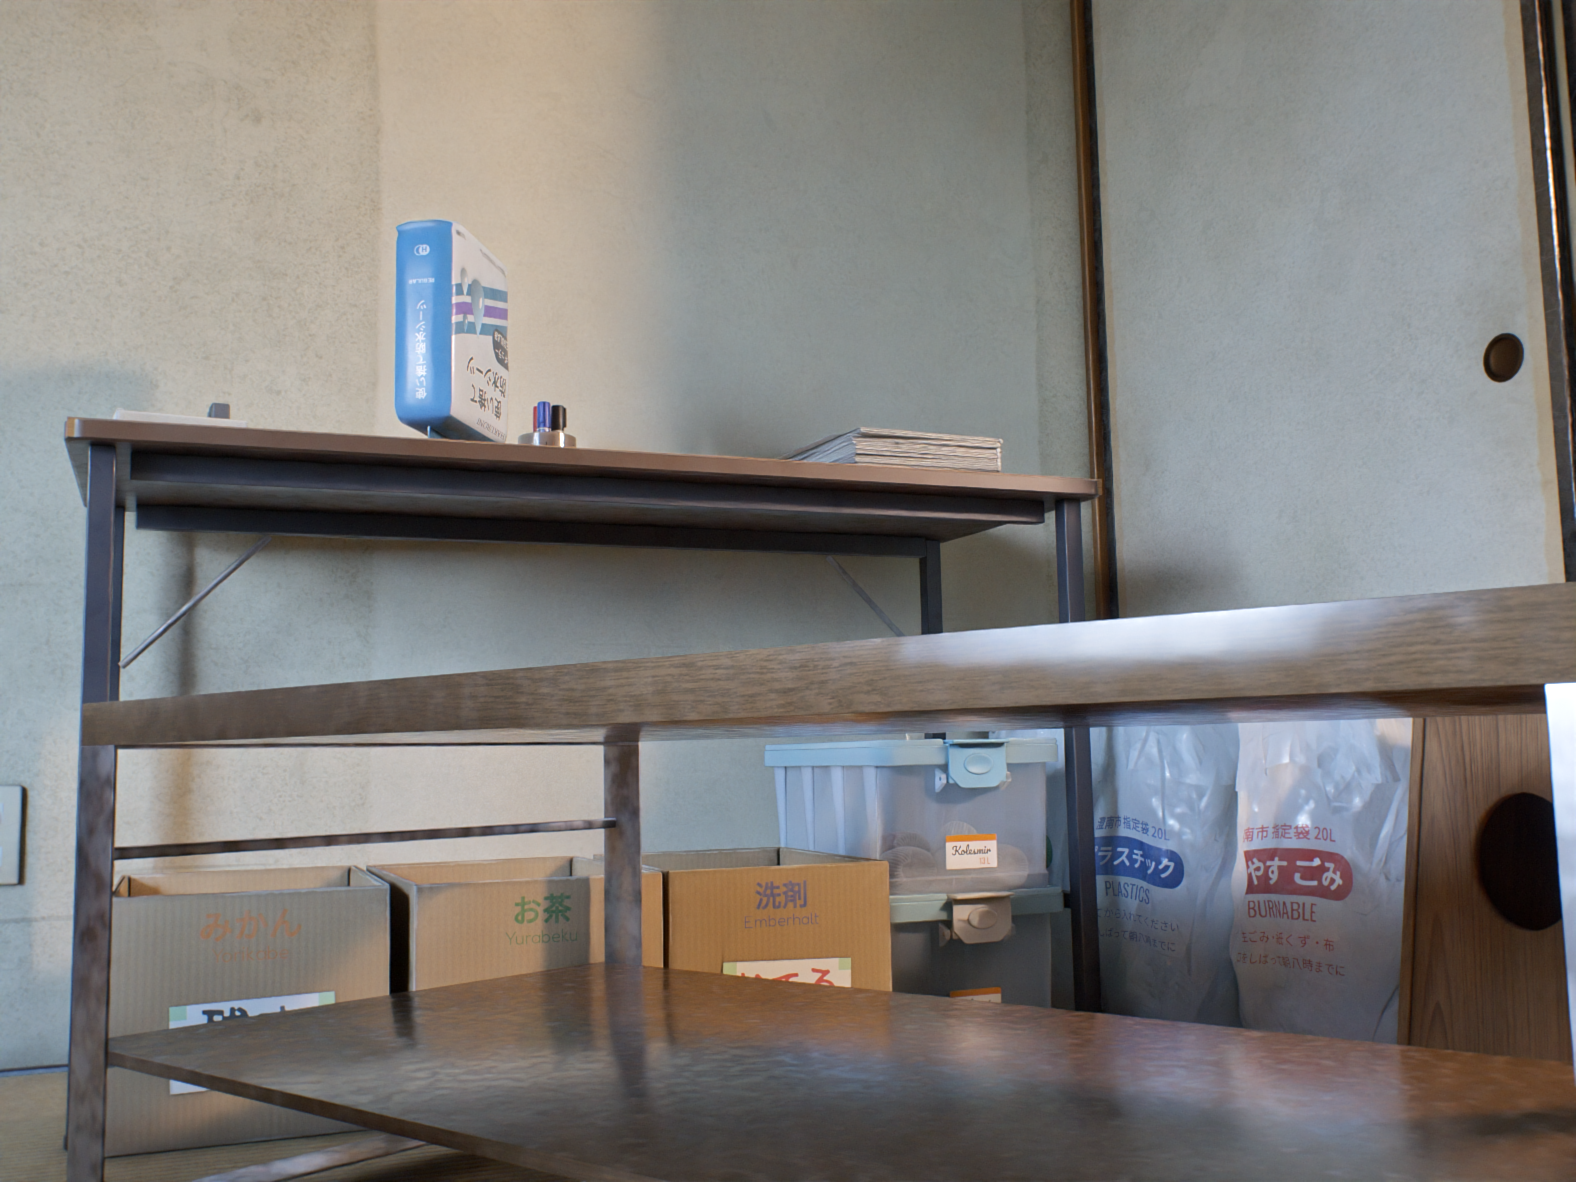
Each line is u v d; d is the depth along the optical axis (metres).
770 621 2.454
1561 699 0.539
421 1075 1.095
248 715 1.109
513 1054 1.167
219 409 1.741
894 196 2.632
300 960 1.602
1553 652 0.542
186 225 2.179
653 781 2.349
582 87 2.435
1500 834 1.642
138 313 2.141
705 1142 0.888
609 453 1.822
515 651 2.291
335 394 2.232
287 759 2.150
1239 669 0.618
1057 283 2.741
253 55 2.243
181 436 1.640
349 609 2.205
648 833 2.337
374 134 2.298
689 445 2.435
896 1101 0.983
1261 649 0.613
